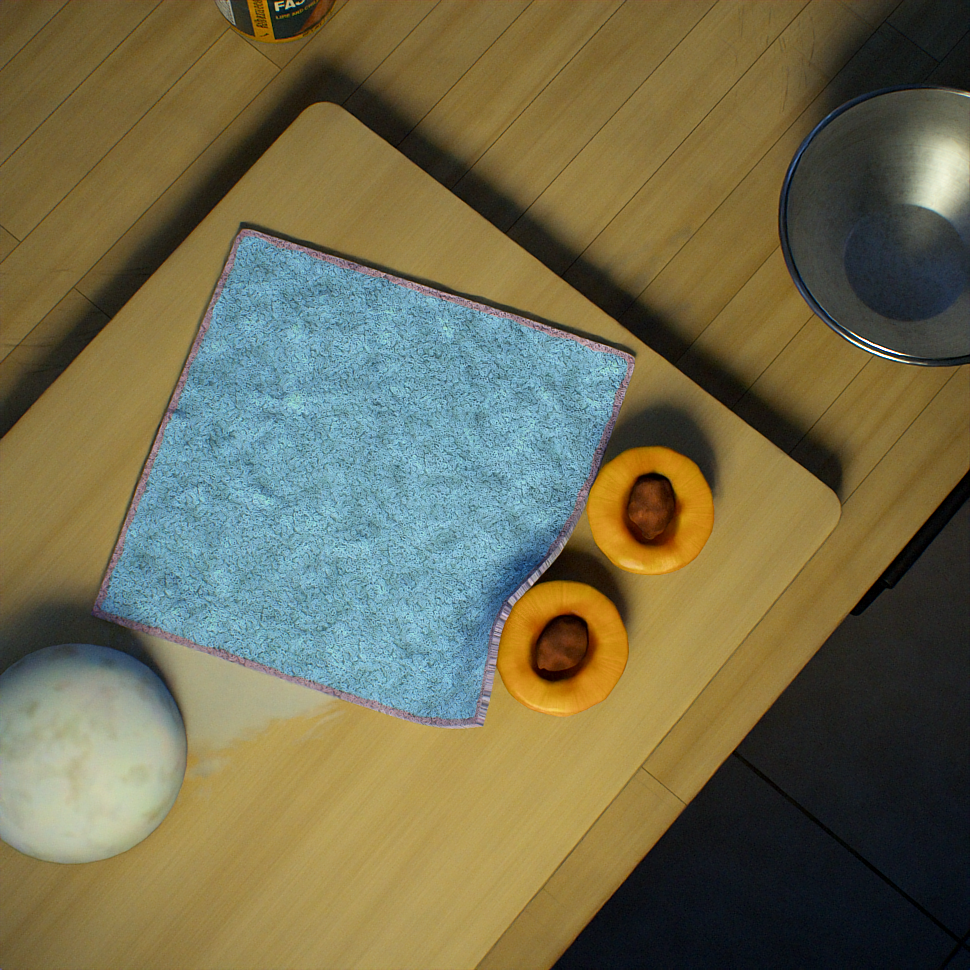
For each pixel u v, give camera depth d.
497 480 1.173
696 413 1.187
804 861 2.069
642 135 1.258
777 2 1.278
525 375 1.187
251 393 1.182
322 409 1.181
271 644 1.151
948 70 1.269
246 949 1.119
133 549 1.162
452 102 1.262
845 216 1.240
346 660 1.149
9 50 1.267
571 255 1.241
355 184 1.216
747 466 1.180
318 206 1.213
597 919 2.055
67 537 1.168
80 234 1.241
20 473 1.176
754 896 2.061
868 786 2.086
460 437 1.178
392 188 1.215
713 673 1.155
